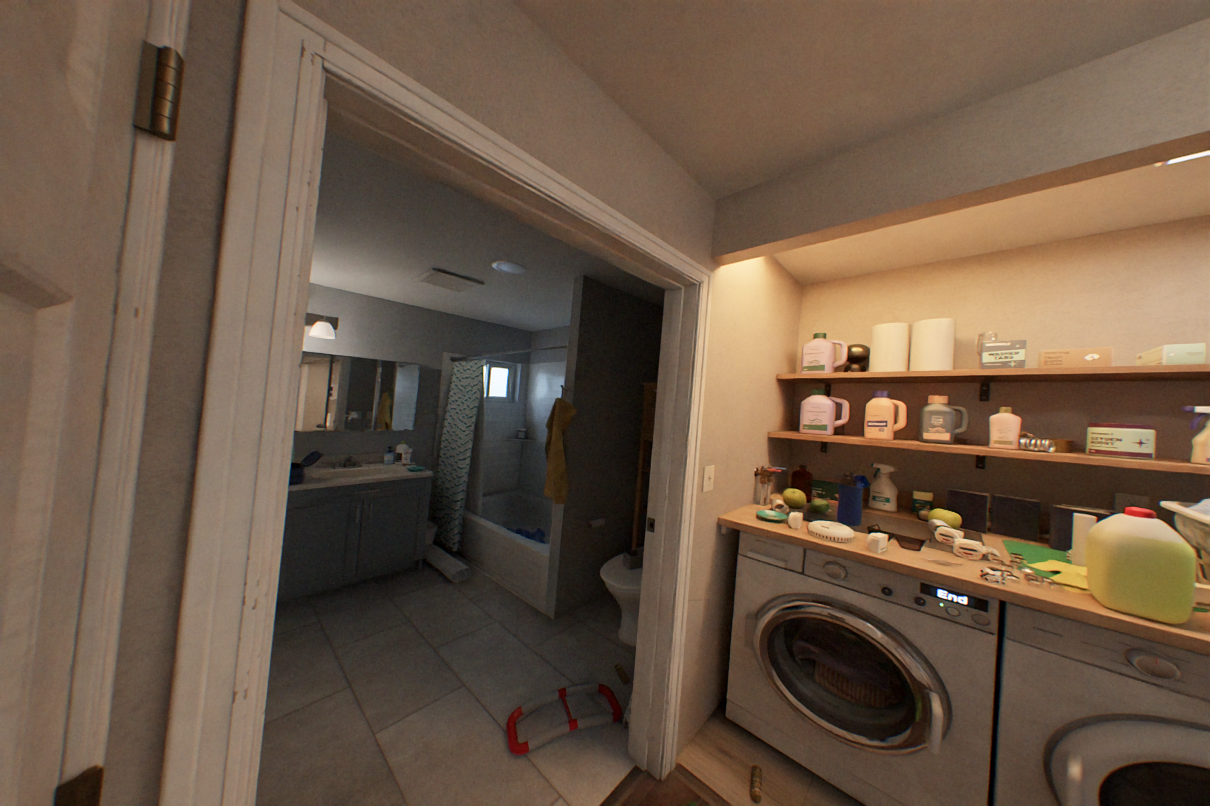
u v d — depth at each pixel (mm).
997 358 1310
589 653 1670
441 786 1067
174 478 382
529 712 1336
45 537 202
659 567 1153
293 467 2080
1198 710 721
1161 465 974
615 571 1759
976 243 1417
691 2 626
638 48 711
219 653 405
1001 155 767
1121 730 759
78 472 242
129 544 329
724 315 1297
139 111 284
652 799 1058
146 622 373
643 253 943
